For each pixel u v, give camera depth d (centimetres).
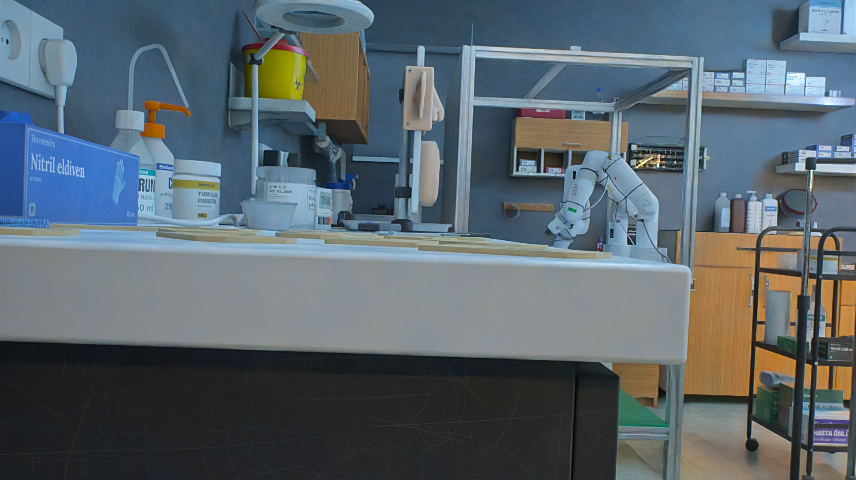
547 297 28.6
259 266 28.2
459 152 270.8
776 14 454.2
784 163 452.4
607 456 30.4
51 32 84.3
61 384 29.3
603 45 451.3
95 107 99.4
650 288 28.7
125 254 28.0
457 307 28.5
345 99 271.5
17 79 77.5
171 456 29.5
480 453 29.9
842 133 457.3
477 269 28.5
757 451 332.1
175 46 131.5
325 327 28.4
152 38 119.9
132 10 111.0
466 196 271.3
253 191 149.3
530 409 29.9
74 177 58.2
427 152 106.8
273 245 32.8
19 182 50.1
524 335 28.6
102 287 28.1
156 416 29.4
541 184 452.2
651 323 28.7
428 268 28.4
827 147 435.6
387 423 29.7
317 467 29.7
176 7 131.2
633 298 28.7
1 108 76.7
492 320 28.6
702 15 452.8
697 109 273.7
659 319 28.8
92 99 98.4
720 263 416.8
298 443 29.6
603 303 28.7
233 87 173.3
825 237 280.4
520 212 452.2
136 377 29.4
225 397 29.5
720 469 303.8
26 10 78.7
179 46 133.8
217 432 29.5
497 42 449.3
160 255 28.1
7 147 50.0
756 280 330.9
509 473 29.9
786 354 302.2
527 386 29.9
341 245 37.1
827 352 284.7
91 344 29.3
